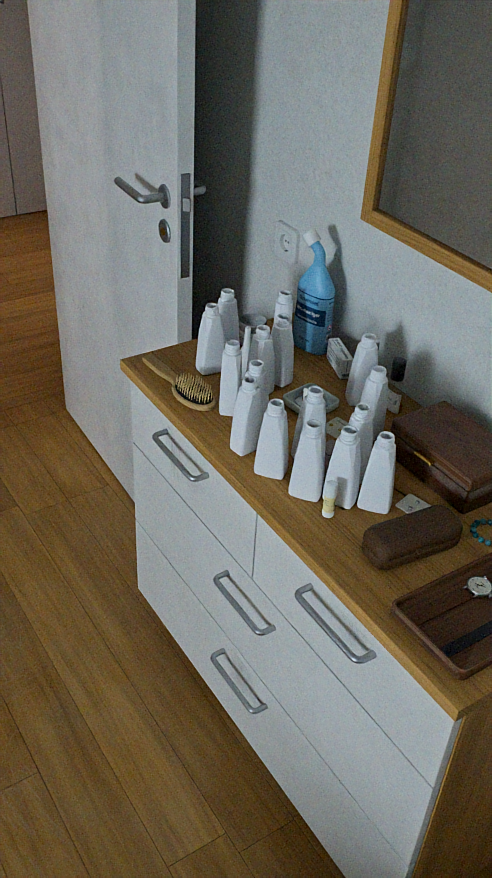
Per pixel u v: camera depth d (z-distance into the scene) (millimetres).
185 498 1745
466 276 1474
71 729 1993
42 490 2665
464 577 1313
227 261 2189
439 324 1597
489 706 1208
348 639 1348
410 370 1705
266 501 1444
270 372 1668
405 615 1225
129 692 2082
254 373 1516
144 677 2119
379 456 1365
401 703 1271
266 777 1919
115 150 2013
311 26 1657
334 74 1641
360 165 1654
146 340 2174
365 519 1419
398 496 1471
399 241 1623
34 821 1813
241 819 1837
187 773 1917
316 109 1716
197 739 1987
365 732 1390
